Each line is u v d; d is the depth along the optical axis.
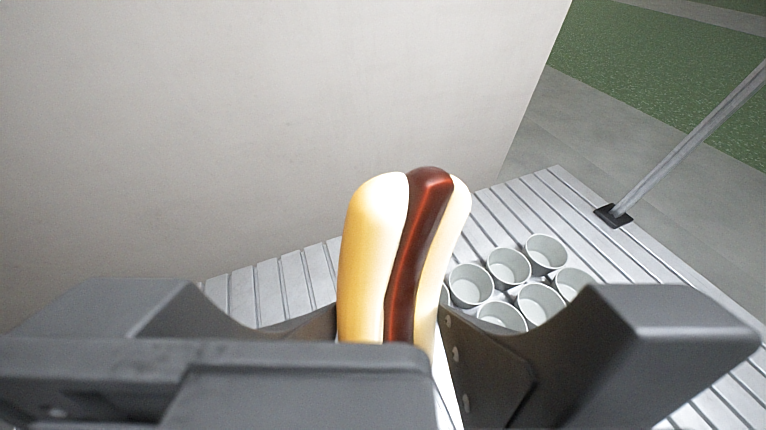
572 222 0.598
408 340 0.140
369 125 0.567
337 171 0.629
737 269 1.416
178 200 0.528
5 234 0.449
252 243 0.702
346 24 0.413
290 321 0.095
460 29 0.486
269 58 0.408
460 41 0.503
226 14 0.351
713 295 0.479
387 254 0.098
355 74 0.476
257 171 0.547
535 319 0.450
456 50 0.514
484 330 0.085
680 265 0.521
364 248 0.100
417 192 0.098
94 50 0.328
